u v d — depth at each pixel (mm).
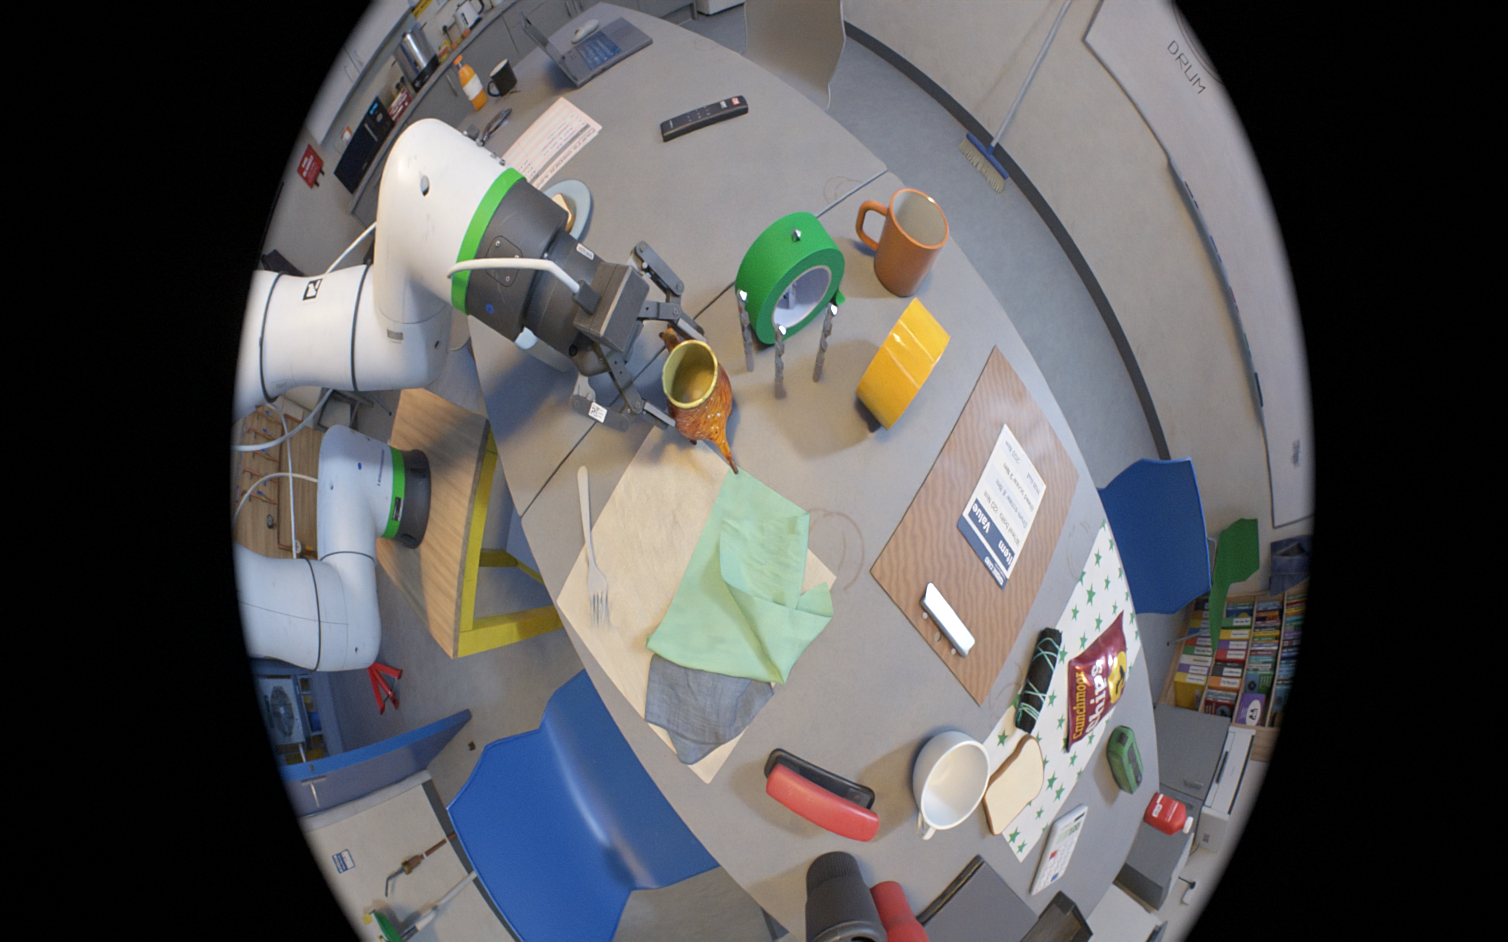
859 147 474
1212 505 726
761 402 410
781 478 398
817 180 460
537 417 411
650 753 354
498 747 433
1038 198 1281
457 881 643
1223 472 598
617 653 370
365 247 896
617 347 201
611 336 193
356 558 206
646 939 864
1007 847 318
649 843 566
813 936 218
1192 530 352
